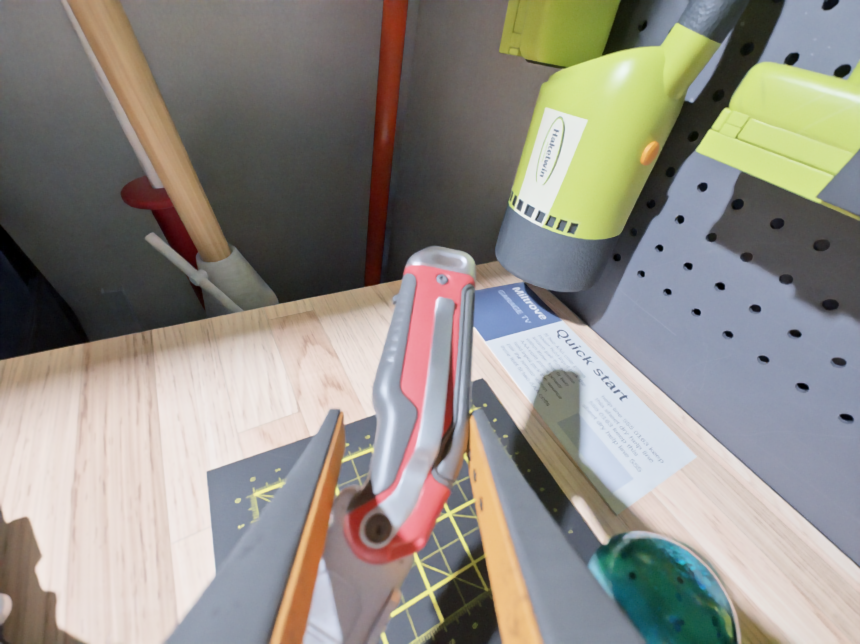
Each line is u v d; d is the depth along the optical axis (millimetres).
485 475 94
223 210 556
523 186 260
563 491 216
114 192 468
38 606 135
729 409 261
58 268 489
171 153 234
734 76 216
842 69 205
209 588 61
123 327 579
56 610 135
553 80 230
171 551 157
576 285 272
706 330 262
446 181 557
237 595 60
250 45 444
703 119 234
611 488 223
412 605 158
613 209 238
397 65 467
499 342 302
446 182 558
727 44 215
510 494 86
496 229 488
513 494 86
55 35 356
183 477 180
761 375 240
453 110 504
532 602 63
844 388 207
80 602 139
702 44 178
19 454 171
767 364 236
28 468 168
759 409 245
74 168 431
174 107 444
